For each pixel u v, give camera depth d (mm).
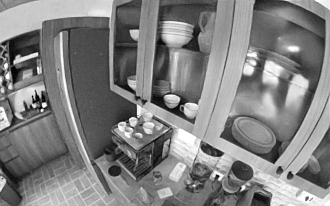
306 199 375
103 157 1103
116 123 1180
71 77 700
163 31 566
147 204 775
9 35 586
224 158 883
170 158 1217
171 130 1030
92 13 1453
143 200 802
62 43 544
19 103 1155
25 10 614
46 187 1209
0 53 483
